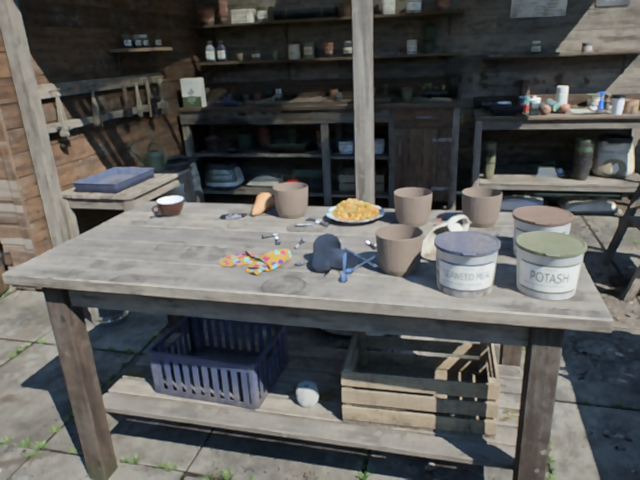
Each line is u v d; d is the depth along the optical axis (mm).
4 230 3185
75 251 1663
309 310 1379
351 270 1417
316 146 4984
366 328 1356
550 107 3994
